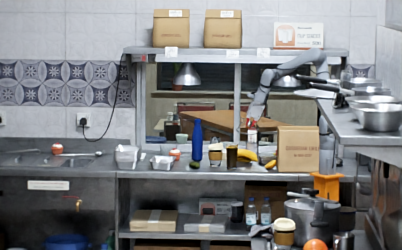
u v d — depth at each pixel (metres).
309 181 6.337
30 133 6.398
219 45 6.041
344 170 5.866
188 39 6.053
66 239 6.229
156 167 5.814
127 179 6.241
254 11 6.233
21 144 6.389
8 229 6.468
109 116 6.360
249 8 6.232
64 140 6.372
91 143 6.367
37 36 6.317
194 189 6.378
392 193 3.904
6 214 6.456
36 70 6.345
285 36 5.984
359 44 6.229
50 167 5.849
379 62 4.367
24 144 6.388
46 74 6.345
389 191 3.989
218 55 5.970
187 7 6.250
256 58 5.961
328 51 5.940
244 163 6.070
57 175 5.785
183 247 5.983
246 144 6.231
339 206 4.294
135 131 6.365
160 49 5.985
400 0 4.193
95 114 6.363
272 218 6.124
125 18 6.276
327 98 4.155
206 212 6.245
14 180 5.813
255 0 6.224
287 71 5.760
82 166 6.155
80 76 6.336
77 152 6.378
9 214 6.455
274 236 4.159
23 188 5.817
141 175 5.762
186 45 6.058
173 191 6.386
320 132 5.531
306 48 5.982
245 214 6.134
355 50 6.235
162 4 6.254
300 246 4.258
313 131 5.743
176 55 5.979
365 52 6.234
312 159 5.764
